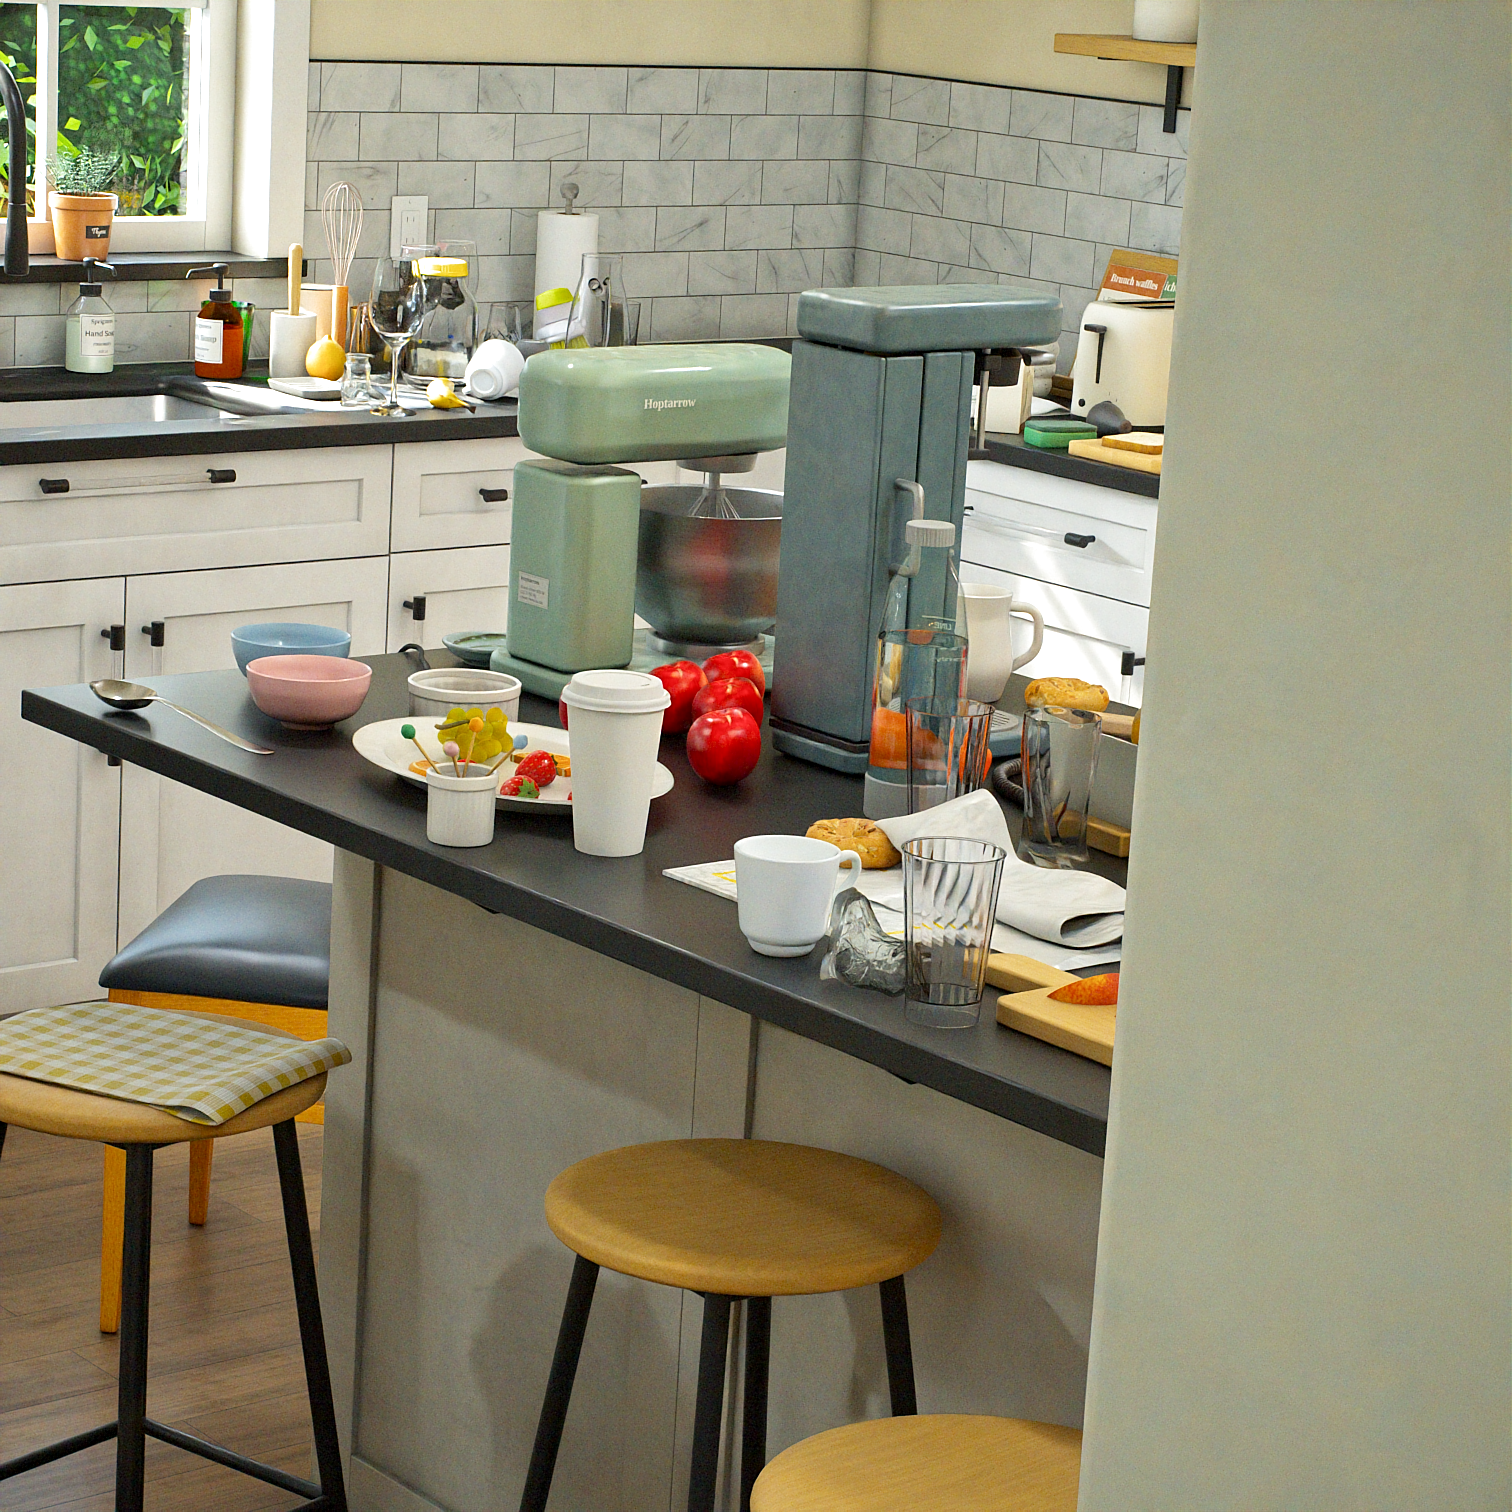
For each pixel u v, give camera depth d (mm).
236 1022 3746
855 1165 3447
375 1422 4187
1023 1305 3382
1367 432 302
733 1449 3715
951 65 6864
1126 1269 332
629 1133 3792
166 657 5631
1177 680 321
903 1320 3348
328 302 6225
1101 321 6096
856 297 3656
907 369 3648
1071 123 6641
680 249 6838
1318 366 306
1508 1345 301
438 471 5860
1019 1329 3389
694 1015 3681
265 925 4688
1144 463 5723
